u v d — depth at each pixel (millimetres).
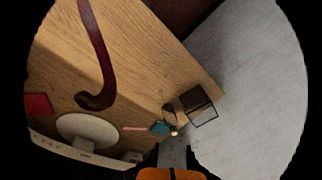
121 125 413
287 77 319
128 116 394
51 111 318
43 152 235
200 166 198
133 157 497
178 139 500
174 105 404
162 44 280
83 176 274
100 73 292
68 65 264
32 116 321
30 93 274
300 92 274
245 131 341
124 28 245
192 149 433
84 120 349
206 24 807
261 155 282
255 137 314
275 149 265
